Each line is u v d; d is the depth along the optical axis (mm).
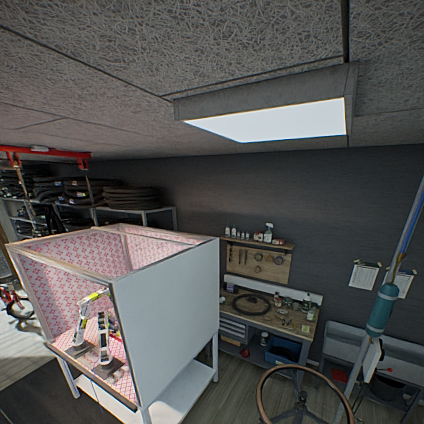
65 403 2345
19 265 1723
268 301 2610
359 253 2121
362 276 2183
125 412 2038
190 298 1669
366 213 1974
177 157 2715
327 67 548
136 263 2603
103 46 472
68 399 2388
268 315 2395
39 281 1890
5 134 1417
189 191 2815
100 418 2200
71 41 455
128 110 908
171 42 456
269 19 389
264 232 2521
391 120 1031
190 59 520
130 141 1647
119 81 639
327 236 2206
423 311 2039
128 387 1603
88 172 3657
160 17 386
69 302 2151
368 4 355
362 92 707
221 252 2926
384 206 1891
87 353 1881
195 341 1886
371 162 1825
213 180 2592
